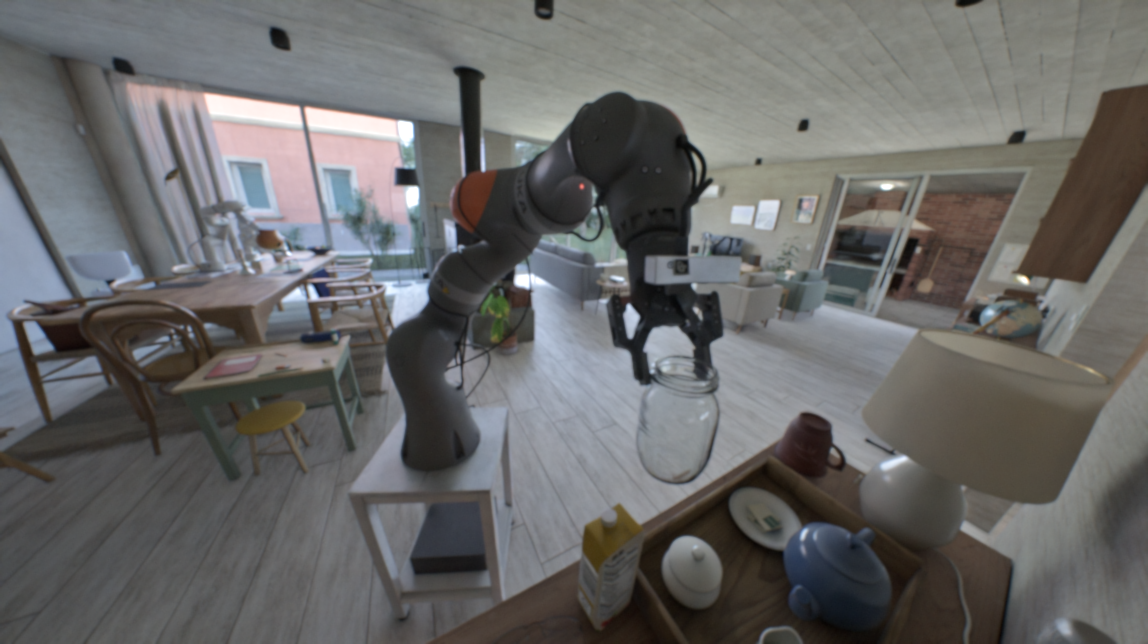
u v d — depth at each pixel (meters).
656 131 0.315
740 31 2.131
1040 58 1.980
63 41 2.489
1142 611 0.241
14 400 1.751
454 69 3.013
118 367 1.326
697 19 2.046
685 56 2.546
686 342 3.568
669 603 0.445
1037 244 1.500
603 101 0.317
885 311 5.827
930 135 3.723
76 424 1.610
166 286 1.950
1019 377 0.370
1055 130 3.087
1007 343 0.486
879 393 0.546
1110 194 1.292
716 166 7.303
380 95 3.817
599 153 0.317
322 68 3.062
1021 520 0.599
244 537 1.153
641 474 1.655
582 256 4.281
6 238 2.345
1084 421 0.352
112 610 0.886
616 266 4.437
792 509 0.614
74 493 1.235
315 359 1.504
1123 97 1.225
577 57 2.701
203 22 2.245
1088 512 0.400
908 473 0.524
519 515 1.373
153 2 1.998
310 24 2.282
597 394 2.401
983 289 4.028
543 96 3.692
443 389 0.789
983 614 0.438
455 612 0.998
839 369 3.098
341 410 1.554
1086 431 0.358
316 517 1.267
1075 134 3.117
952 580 0.487
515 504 1.427
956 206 6.407
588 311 4.480
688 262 0.264
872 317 5.277
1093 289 1.171
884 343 3.972
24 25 2.235
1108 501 0.372
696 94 3.311
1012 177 4.534
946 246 6.628
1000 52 1.984
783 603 0.449
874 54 2.212
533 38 2.426
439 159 5.210
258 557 1.091
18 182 2.433
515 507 1.411
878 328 4.643
